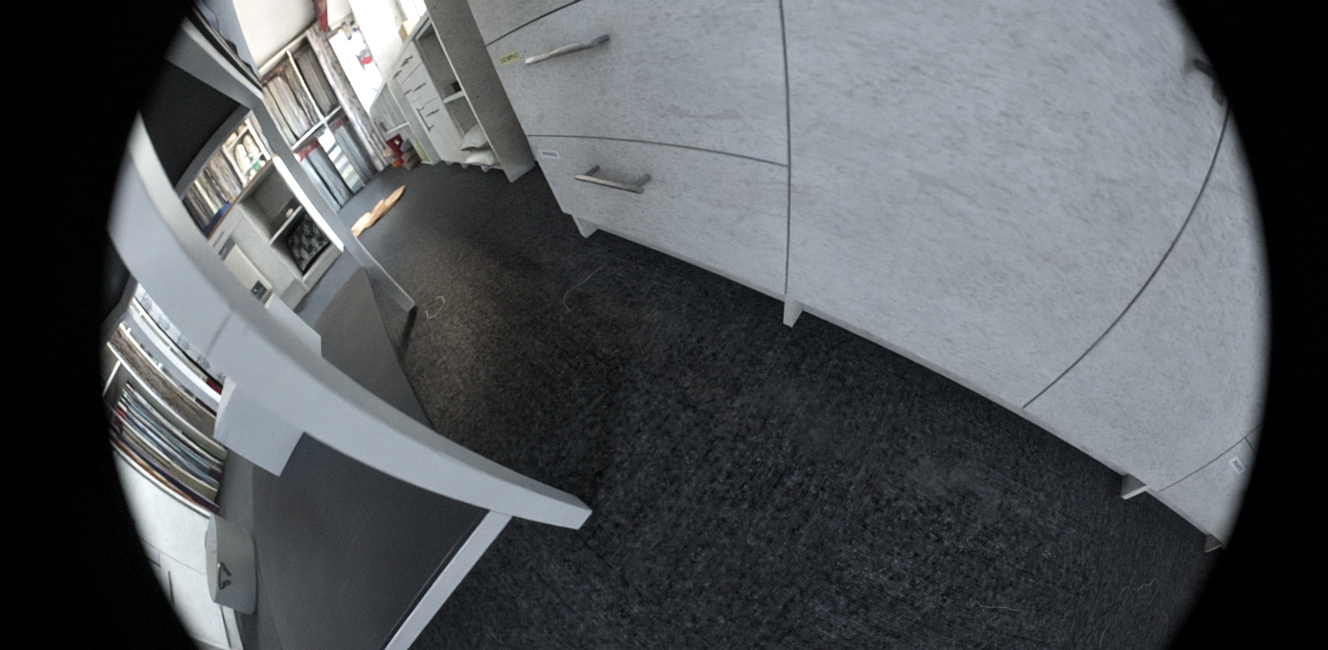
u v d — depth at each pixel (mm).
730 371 575
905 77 196
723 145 378
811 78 251
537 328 722
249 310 82
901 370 508
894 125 235
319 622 159
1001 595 248
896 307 386
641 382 594
